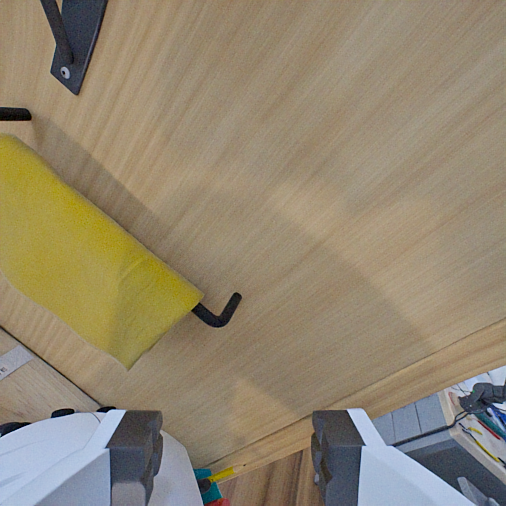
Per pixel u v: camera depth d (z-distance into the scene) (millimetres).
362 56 185
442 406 1331
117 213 289
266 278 274
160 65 220
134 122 244
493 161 190
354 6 176
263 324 299
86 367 419
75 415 114
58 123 264
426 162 200
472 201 202
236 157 234
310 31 187
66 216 227
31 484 65
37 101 260
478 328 240
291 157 222
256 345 314
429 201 210
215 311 309
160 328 253
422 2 169
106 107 245
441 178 202
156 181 262
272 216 246
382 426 1552
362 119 200
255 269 273
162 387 390
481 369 252
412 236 223
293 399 333
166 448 111
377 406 301
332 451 76
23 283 269
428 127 191
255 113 216
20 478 85
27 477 85
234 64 206
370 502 74
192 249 283
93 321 269
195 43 207
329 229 238
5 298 401
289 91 204
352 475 77
